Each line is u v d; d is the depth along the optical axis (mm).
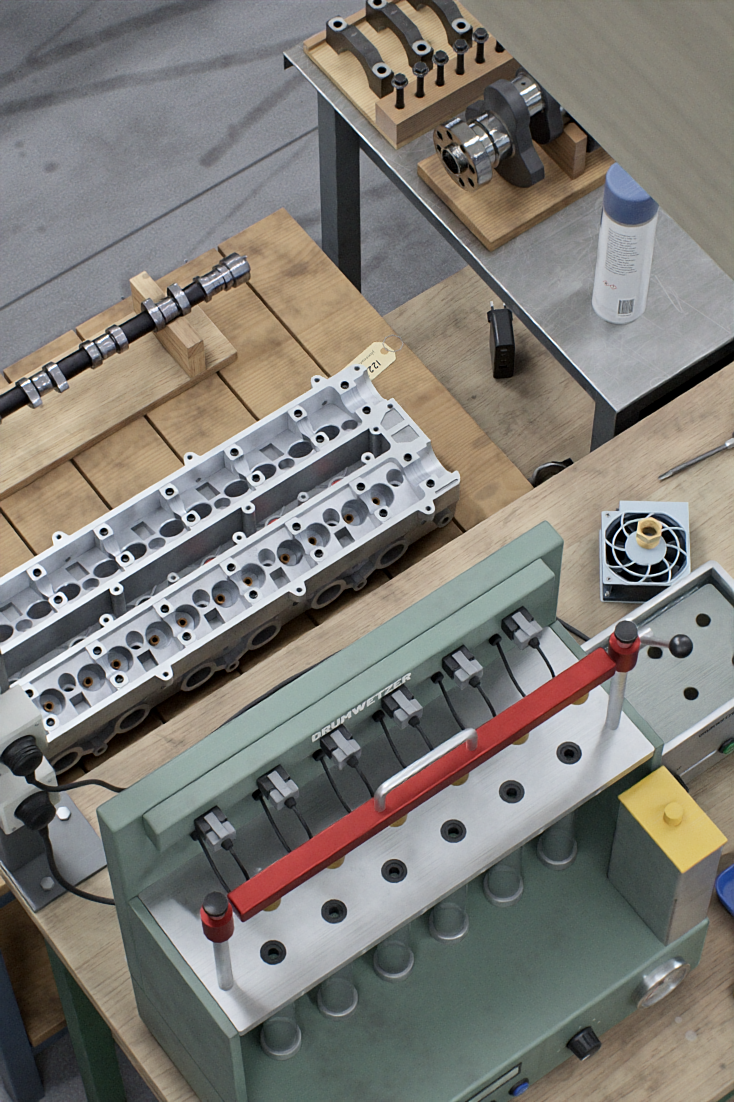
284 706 2517
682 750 2926
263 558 3332
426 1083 2725
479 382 4112
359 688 2525
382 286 4447
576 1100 2850
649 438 3252
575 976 2779
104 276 4462
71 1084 3785
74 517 3463
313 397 3412
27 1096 3735
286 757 2507
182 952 2557
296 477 3360
